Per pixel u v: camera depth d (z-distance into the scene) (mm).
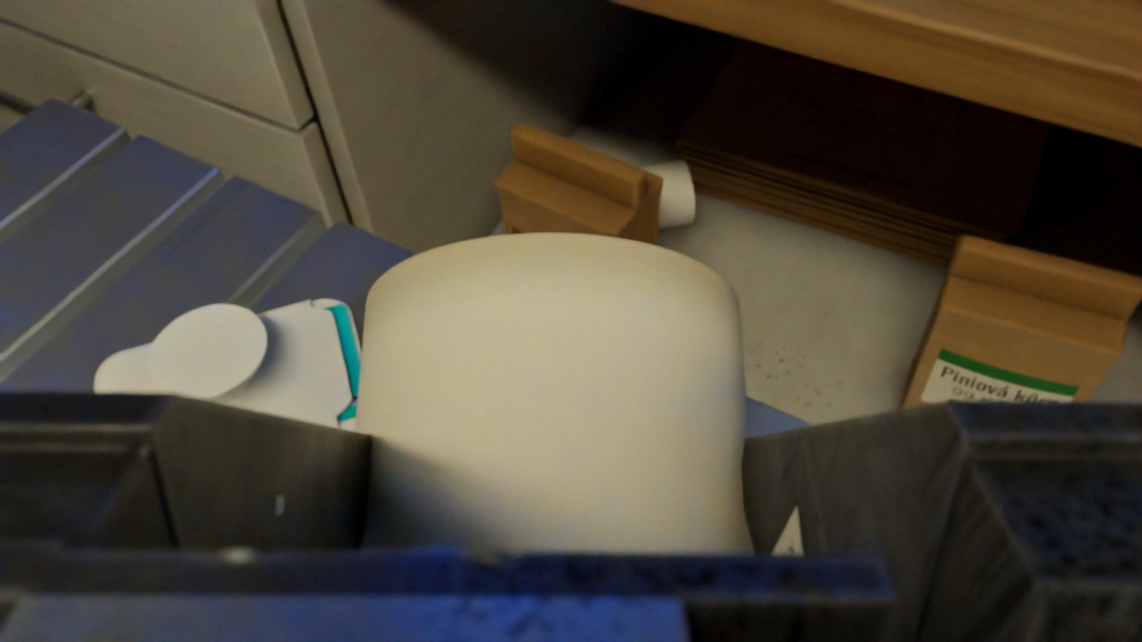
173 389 328
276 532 112
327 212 711
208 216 419
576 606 60
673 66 1046
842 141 870
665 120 993
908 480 92
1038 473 78
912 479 91
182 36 638
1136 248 858
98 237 414
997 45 359
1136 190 900
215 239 410
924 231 835
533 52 856
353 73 648
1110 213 884
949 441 82
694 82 1028
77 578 61
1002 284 643
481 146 834
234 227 414
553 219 725
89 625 58
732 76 934
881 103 899
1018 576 71
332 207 714
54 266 405
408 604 60
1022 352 646
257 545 105
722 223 902
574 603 60
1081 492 76
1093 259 853
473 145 822
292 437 119
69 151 449
